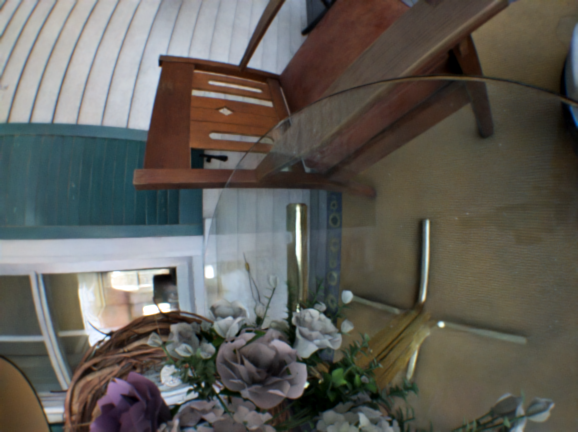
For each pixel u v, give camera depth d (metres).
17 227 0.396
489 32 0.404
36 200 0.445
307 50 0.591
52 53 0.425
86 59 0.524
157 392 0.107
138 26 0.630
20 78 0.358
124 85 0.646
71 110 0.528
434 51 0.177
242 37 0.958
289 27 1.157
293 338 0.160
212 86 0.623
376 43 0.239
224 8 0.875
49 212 0.480
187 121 0.533
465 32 0.145
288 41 1.156
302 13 1.243
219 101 0.610
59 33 0.413
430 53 0.181
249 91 0.690
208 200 0.908
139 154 0.678
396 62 0.220
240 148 0.574
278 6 0.485
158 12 0.673
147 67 0.695
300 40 1.220
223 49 0.899
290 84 0.680
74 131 0.518
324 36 0.525
